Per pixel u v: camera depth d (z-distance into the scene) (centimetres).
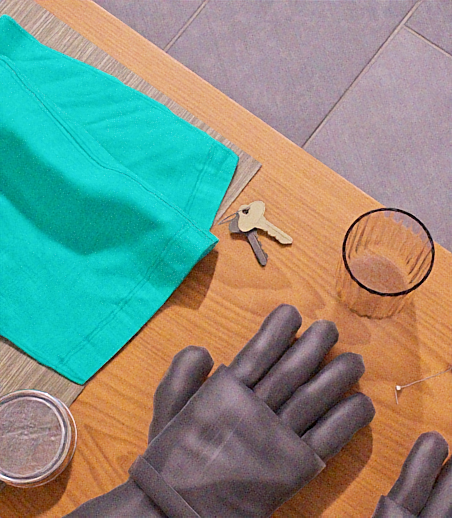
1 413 82.2
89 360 84.9
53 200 86.2
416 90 187.3
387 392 83.9
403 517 77.3
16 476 81.0
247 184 88.7
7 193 88.5
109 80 91.2
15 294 86.4
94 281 86.5
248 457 77.5
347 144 185.1
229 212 88.2
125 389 84.6
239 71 189.3
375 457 82.6
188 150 88.8
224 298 86.3
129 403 84.3
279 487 77.4
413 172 183.4
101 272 86.6
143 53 92.2
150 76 91.6
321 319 83.5
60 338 85.4
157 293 85.9
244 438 77.9
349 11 191.7
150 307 85.8
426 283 86.1
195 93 91.0
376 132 185.5
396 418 83.3
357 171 183.8
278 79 188.7
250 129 90.0
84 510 78.0
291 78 188.7
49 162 84.5
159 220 84.2
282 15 191.9
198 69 189.7
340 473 82.4
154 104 90.5
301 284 86.4
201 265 87.0
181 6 193.0
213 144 88.8
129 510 77.0
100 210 85.1
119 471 82.9
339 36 190.5
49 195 86.2
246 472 77.3
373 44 189.9
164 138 89.3
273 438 78.4
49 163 84.5
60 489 82.7
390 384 84.0
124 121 90.1
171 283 85.4
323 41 190.3
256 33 191.1
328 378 81.0
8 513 82.4
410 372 84.2
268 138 89.8
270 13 192.1
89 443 83.6
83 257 87.1
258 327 85.5
